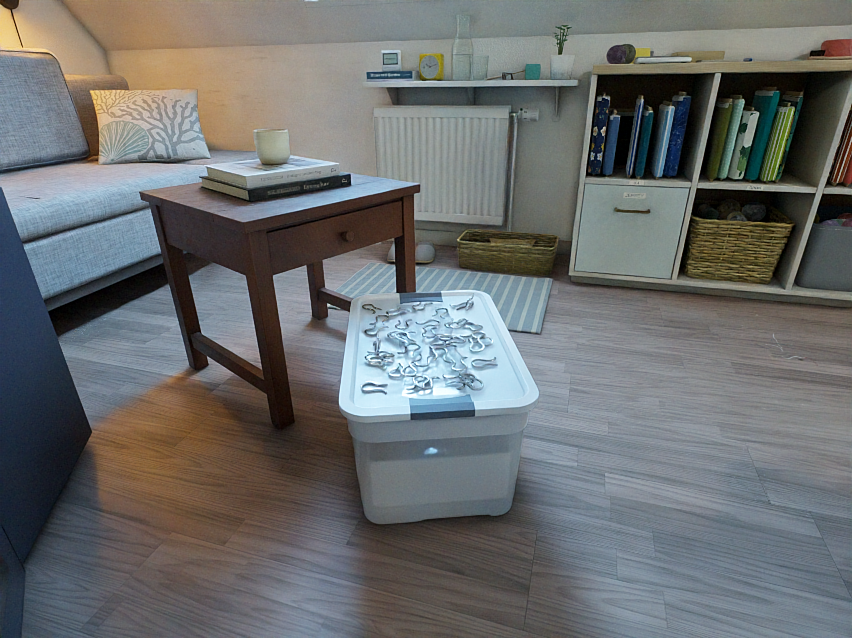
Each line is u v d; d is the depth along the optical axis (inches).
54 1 92.59
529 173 88.58
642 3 71.53
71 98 84.92
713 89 62.96
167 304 73.45
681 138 67.99
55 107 81.76
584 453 43.26
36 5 89.76
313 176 47.67
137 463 42.70
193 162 85.83
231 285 80.09
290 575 32.84
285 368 44.75
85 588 32.14
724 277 73.05
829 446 43.75
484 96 85.51
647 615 30.15
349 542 35.15
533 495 38.95
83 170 76.25
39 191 61.45
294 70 93.24
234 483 40.45
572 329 64.75
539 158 87.05
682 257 78.01
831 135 62.09
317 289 66.02
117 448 44.49
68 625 29.95
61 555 34.42
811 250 68.19
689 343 61.01
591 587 31.84
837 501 38.08
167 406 50.20
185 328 53.91
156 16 92.19
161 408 49.90
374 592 31.69
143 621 30.13
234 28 90.87
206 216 40.93
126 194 67.03
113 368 57.04
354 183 51.10
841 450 43.27
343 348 60.76
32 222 55.94
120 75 99.37
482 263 84.74
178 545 35.07
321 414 48.73
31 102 78.21
